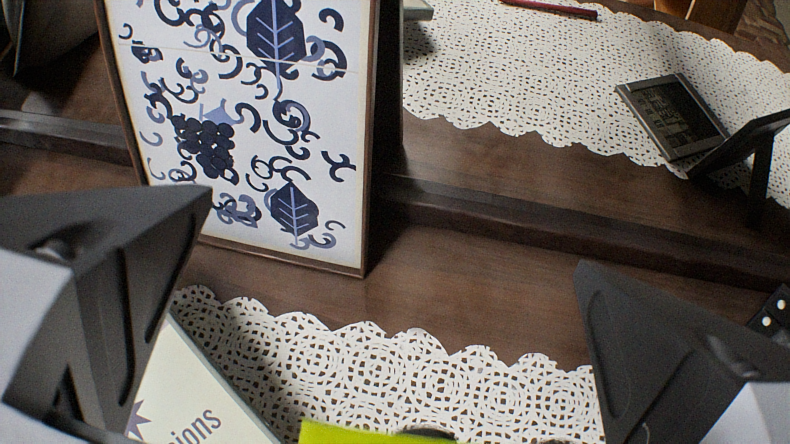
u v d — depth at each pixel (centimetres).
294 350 47.4
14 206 7.4
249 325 48.3
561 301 50.6
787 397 6.2
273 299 49.9
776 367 7.5
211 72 39.0
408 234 54.0
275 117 40.9
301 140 41.9
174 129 43.8
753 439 5.8
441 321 49.3
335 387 45.7
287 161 43.8
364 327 48.6
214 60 38.2
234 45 37.0
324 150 42.2
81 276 5.8
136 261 7.7
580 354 47.7
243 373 45.9
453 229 53.8
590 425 44.1
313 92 38.6
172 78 40.1
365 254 48.7
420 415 44.5
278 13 34.6
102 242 7.0
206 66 38.7
